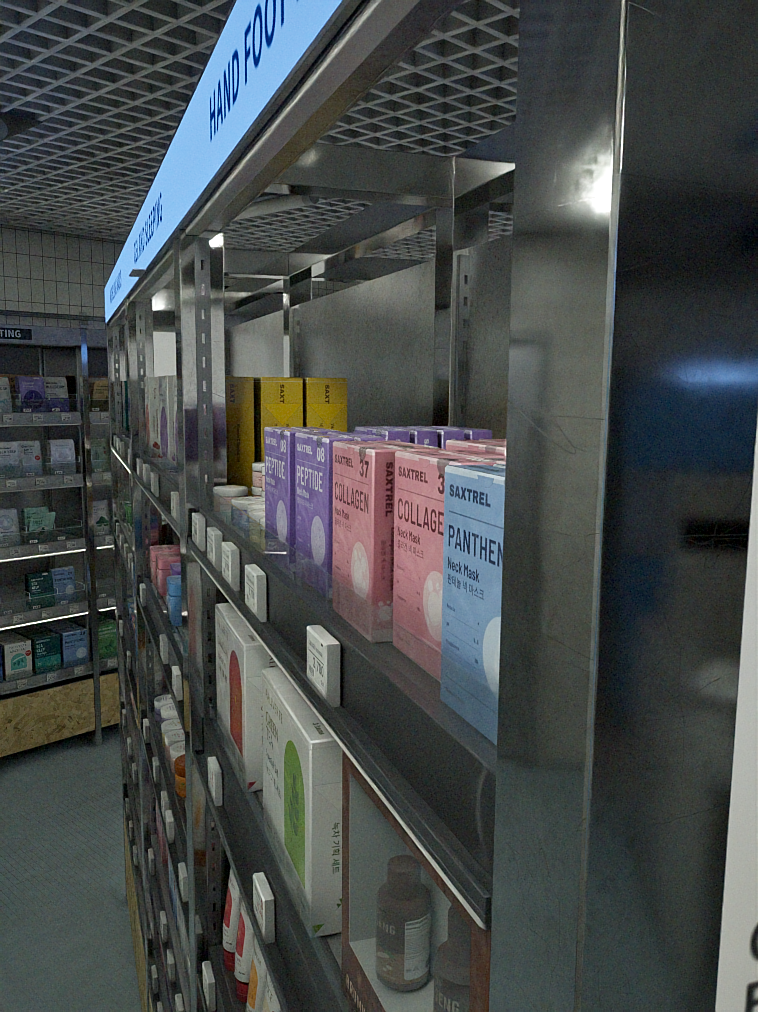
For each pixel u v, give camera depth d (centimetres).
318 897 71.1
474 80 205.6
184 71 198.4
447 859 37.2
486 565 38.9
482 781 37.3
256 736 96.5
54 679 428.5
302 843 72.7
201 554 102.5
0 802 387.3
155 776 181.6
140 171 289.9
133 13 170.7
